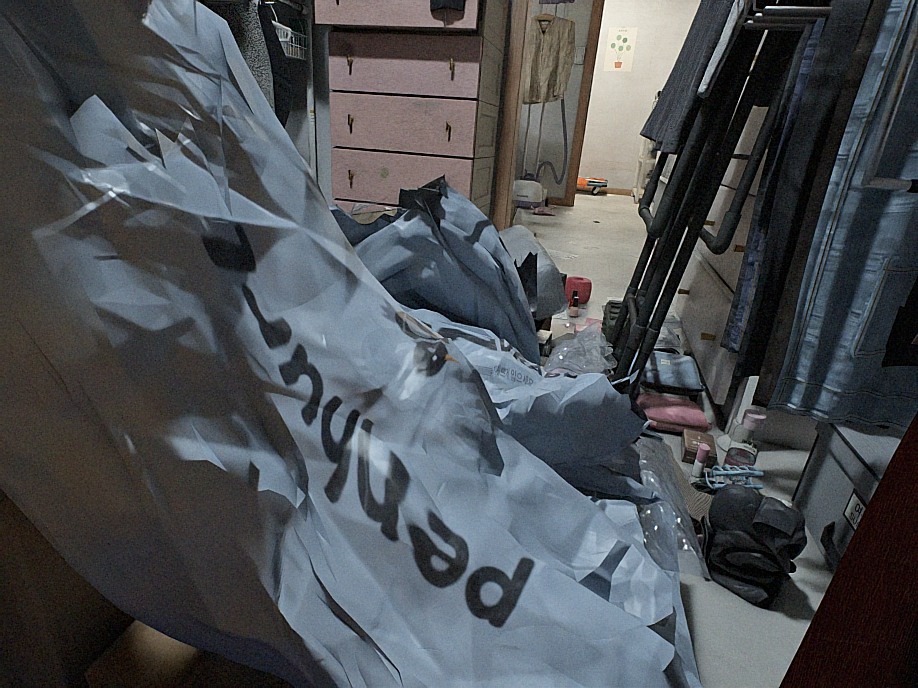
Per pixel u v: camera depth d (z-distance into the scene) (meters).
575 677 0.199
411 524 0.218
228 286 0.206
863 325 0.555
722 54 0.755
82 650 0.297
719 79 0.794
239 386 0.208
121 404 0.164
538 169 4.225
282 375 0.221
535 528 0.262
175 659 0.286
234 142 0.227
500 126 2.309
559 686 0.196
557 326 1.634
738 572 0.691
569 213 4.203
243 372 0.209
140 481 0.169
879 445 0.737
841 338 0.576
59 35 0.181
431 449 0.247
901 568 0.079
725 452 1.015
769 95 0.959
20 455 0.156
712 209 1.456
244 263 0.217
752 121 1.200
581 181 5.745
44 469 0.161
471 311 0.510
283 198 0.243
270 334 0.221
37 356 0.153
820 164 0.567
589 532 0.271
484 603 0.215
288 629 0.196
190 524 0.179
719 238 0.873
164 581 0.185
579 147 4.460
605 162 6.012
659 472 0.859
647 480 0.583
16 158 0.149
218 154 0.220
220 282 0.202
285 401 0.220
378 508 0.220
